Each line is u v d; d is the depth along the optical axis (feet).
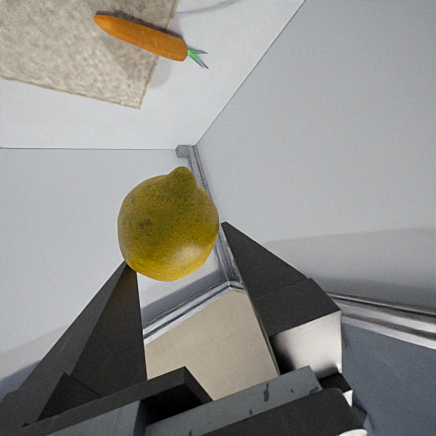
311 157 1.108
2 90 0.936
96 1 0.711
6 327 1.163
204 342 2.055
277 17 0.995
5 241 1.235
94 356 0.255
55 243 1.378
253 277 0.251
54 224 1.396
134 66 1.009
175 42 0.892
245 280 0.251
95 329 0.273
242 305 2.444
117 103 1.221
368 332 3.264
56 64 0.883
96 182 1.615
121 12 0.766
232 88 1.430
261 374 2.397
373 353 3.275
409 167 0.780
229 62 1.186
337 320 0.174
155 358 1.755
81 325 0.285
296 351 0.187
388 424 3.342
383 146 0.833
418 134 0.739
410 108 0.741
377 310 0.906
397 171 0.814
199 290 1.970
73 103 1.135
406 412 3.054
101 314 0.294
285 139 1.221
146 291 1.670
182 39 0.958
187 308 1.727
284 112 1.184
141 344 0.363
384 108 0.802
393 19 0.725
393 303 0.920
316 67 0.979
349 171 0.963
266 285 0.232
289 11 0.983
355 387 3.716
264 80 1.250
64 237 1.415
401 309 0.877
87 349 0.249
